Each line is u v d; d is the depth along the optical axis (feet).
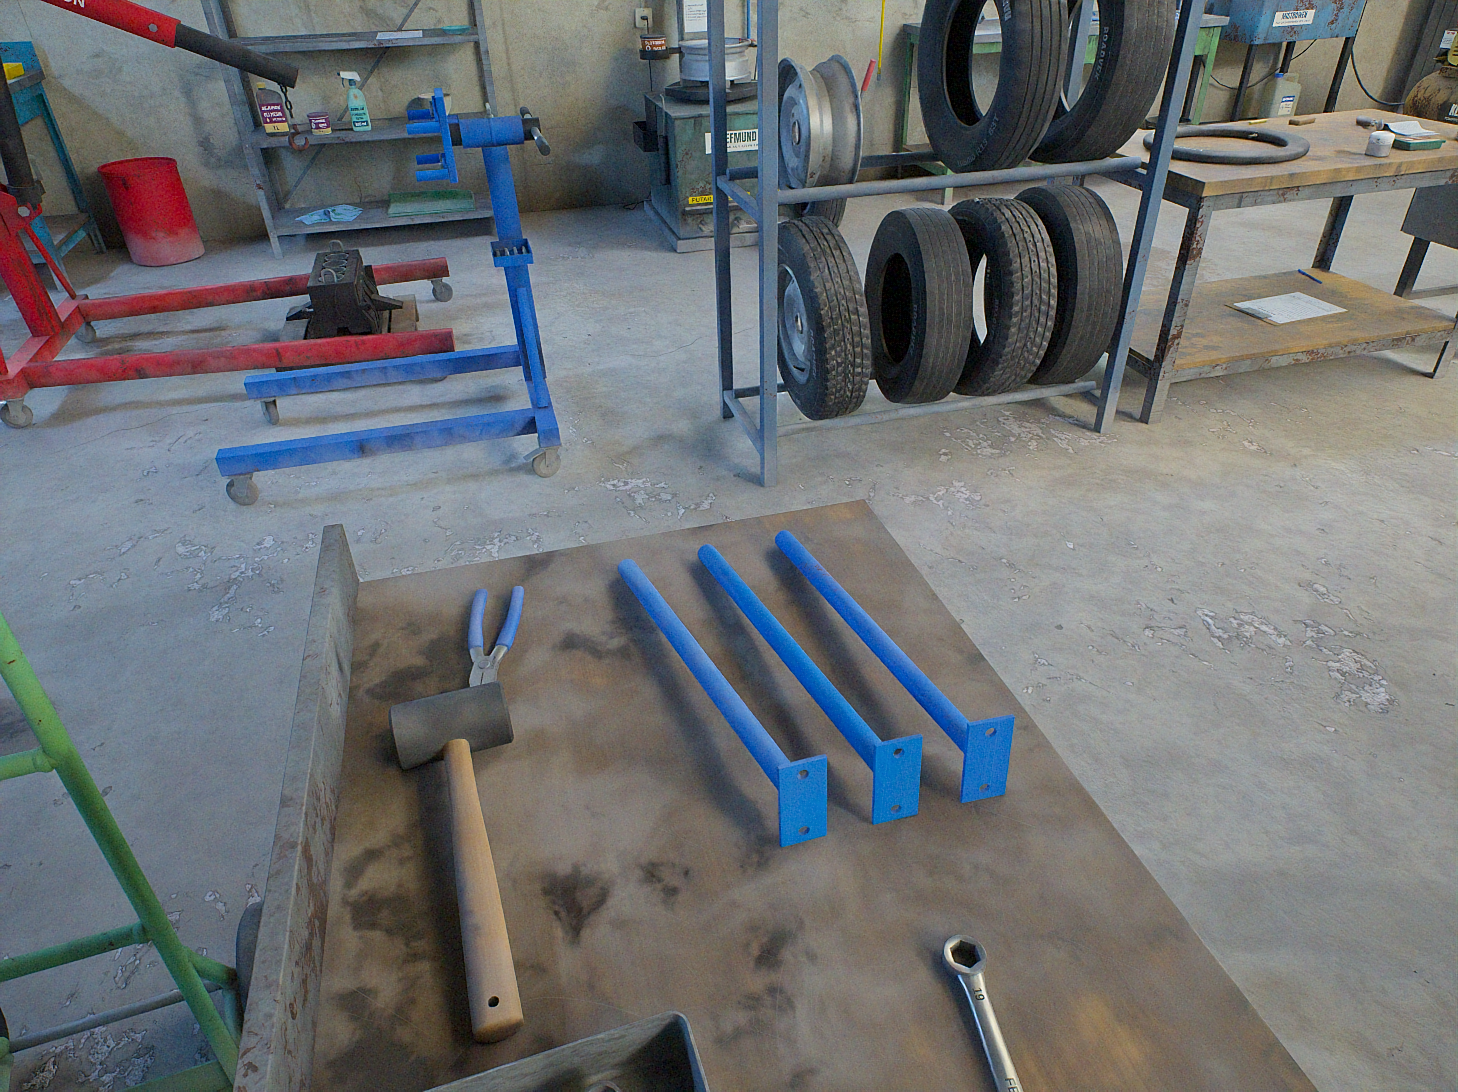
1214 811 5.917
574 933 2.356
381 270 13.488
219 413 11.059
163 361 10.917
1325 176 9.117
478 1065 2.095
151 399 11.426
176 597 8.065
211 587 8.173
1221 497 8.977
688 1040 2.009
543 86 17.115
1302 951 5.130
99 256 16.360
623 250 15.995
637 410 10.862
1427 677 6.874
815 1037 2.126
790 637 3.103
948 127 9.035
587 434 10.393
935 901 2.406
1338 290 11.611
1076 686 6.878
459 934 2.362
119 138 15.906
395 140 16.955
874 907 2.395
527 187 17.927
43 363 10.825
